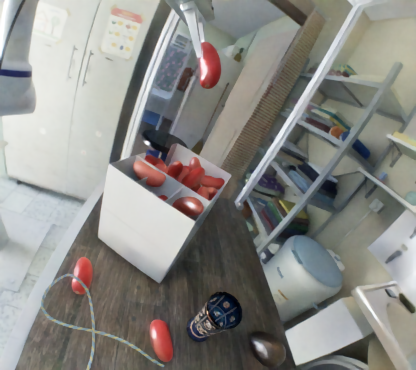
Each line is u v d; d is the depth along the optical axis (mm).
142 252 392
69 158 1067
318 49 1267
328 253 998
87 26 684
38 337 210
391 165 897
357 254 969
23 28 399
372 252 882
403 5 741
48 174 1097
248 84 1967
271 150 767
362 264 919
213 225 705
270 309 485
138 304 353
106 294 337
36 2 385
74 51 738
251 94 1826
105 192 363
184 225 322
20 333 199
